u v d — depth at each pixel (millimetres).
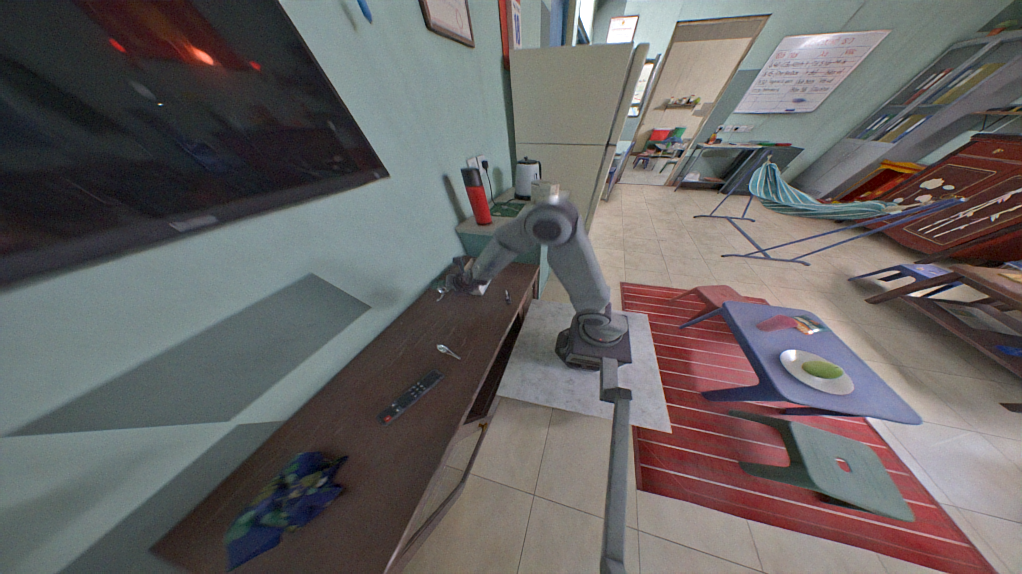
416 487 378
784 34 2182
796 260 1806
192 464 349
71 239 190
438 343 614
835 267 1810
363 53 418
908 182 2023
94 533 281
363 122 451
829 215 1414
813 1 1994
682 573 618
